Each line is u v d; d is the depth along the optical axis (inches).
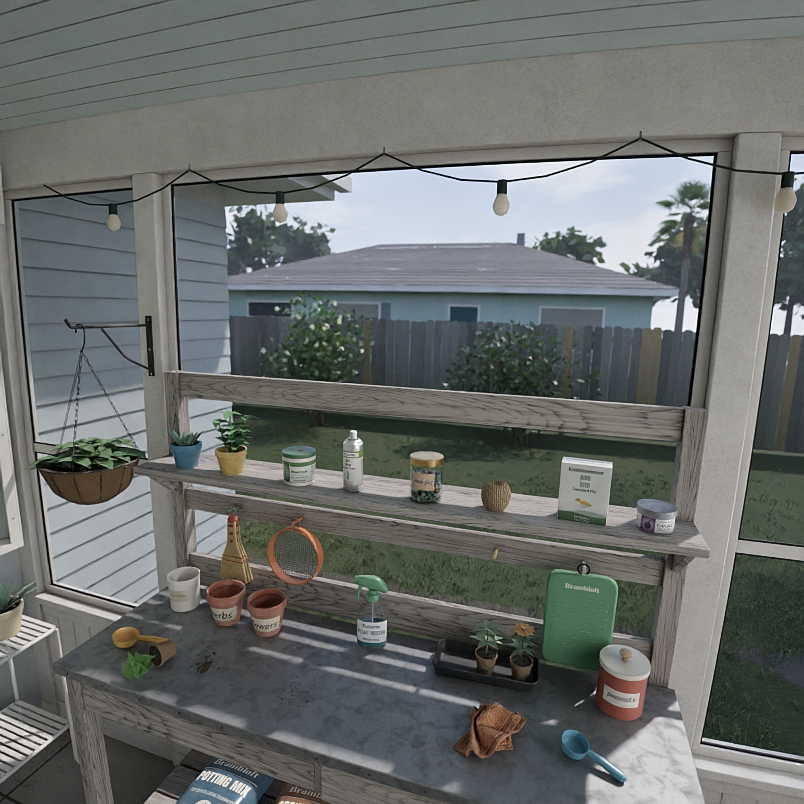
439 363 344.84
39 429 82.44
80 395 89.51
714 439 47.05
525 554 51.81
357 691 48.07
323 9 39.47
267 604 58.35
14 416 75.46
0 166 67.45
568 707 46.47
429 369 347.90
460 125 49.39
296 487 52.88
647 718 45.09
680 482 45.84
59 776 73.76
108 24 41.36
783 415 287.51
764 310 45.20
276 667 51.01
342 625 58.42
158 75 51.25
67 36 43.10
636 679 43.86
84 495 54.47
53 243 82.46
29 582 80.86
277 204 54.62
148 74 50.98
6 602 66.89
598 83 45.15
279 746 42.08
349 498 50.21
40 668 83.95
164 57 47.39
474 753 41.27
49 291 82.26
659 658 48.94
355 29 42.40
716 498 47.80
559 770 39.68
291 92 54.02
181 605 59.53
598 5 37.70
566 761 40.53
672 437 45.81
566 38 42.74
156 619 58.13
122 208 95.08
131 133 61.00
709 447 47.29
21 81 51.89
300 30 42.65
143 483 105.58
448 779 38.79
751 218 43.27
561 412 48.46
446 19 40.55
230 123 56.77
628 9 37.98
